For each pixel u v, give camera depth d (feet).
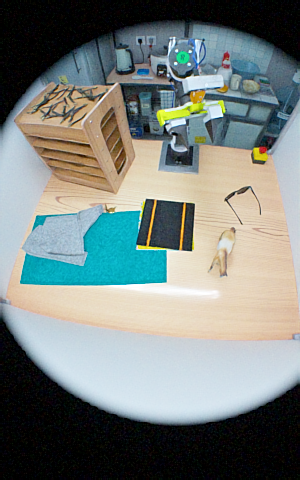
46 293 2.044
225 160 3.069
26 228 2.381
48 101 1.856
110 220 2.490
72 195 2.661
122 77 4.431
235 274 2.246
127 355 1.082
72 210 2.551
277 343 1.723
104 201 2.633
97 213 2.480
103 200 2.640
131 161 2.924
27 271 2.128
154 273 2.204
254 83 4.207
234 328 1.976
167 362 1.036
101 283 2.126
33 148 2.100
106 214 2.527
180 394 0.633
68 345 1.058
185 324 1.984
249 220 2.584
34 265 2.168
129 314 2.005
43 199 2.616
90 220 2.423
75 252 2.205
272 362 1.075
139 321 1.978
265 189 2.837
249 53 4.328
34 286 2.067
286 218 2.605
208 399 0.596
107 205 2.606
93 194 2.679
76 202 2.610
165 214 2.527
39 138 2.096
